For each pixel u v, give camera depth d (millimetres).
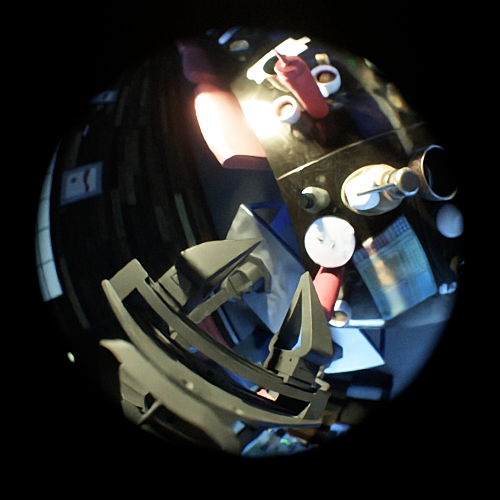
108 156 900
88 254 747
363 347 337
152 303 53
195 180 1786
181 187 1635
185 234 1598
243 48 183
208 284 98
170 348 56
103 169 858
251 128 405
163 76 1300
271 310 642
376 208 174
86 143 617
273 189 1146
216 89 318
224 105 349
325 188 278
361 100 132
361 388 857
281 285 551
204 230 1798
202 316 362
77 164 589
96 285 760
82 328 503
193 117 1553
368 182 136
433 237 119
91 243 785
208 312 387
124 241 1066
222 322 2466
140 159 1226
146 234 1256
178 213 1566
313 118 226
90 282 715
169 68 1364
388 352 648
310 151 268
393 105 87
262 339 1724
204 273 64
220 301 449
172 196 1529
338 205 270
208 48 248
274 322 657
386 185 96
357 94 129
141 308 67
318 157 262
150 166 1329
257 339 1769
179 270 66
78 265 641
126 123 1001
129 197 1137
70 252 584
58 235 474
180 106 1659
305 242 224
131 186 1155
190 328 54
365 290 265
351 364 382
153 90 1214
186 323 56
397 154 137
